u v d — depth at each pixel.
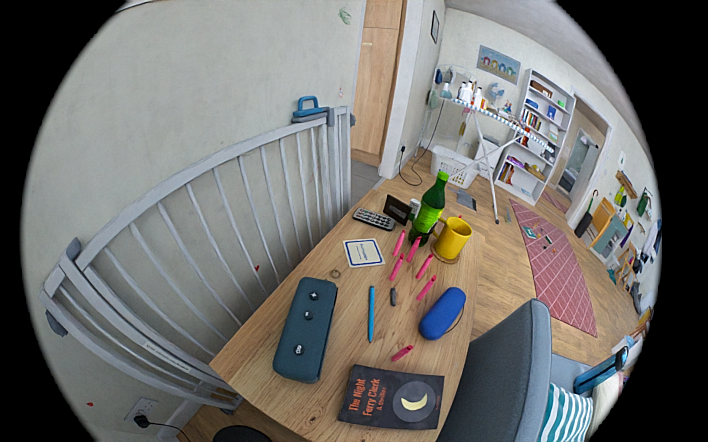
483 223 1.490
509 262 1.180
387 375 0.300
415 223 0.521
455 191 1.720
